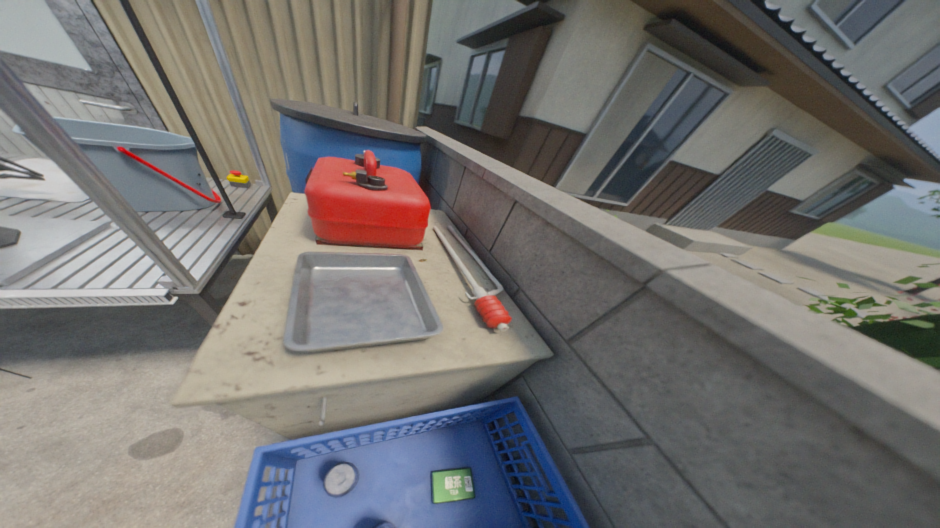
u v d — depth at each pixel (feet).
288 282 1.497
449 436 2.128
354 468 1.545
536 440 1.549
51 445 2.594
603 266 1.212
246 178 3.837
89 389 3.059
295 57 3.431
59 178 2.924
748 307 0.774
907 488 0.555
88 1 2.711
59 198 2.611
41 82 3.096
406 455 1.942
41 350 3.291
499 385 2.053
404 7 3.067
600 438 1.276
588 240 1.229
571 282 1.400
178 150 2.600
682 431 0.946
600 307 1.238
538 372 1.706
